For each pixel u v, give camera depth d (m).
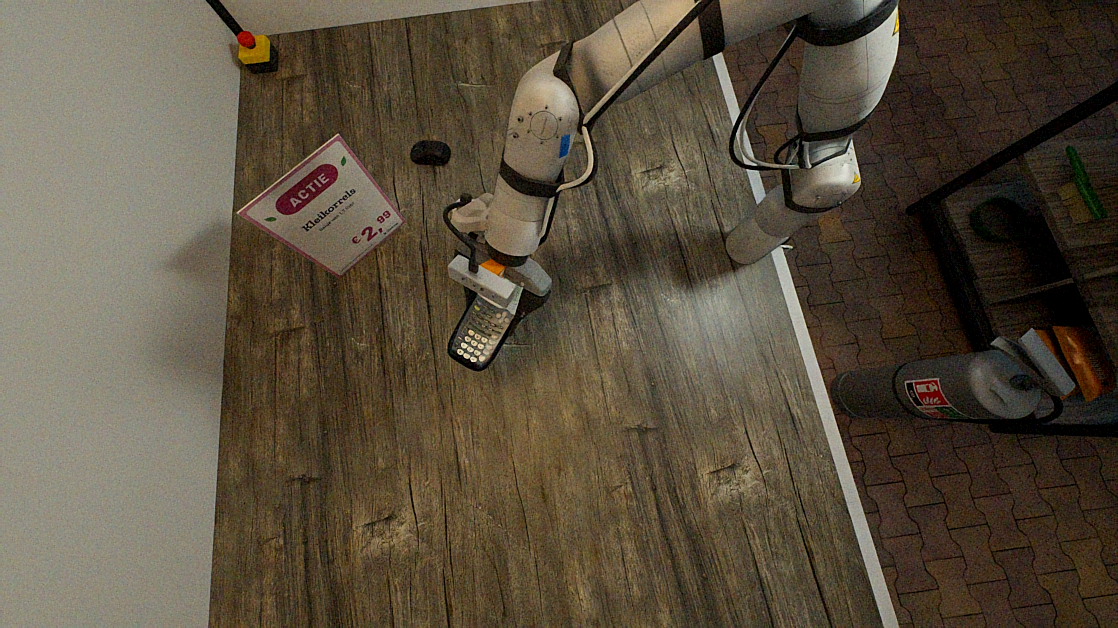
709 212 0.963
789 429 0.838
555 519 0.804
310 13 1.078
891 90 2.102
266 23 1.087
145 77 0.800
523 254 0.514
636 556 0.785
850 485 0.813
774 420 0.843
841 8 0.400
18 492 0.529
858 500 0.806
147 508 0.687
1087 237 1.396
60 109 0.642
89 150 0.676
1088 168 1.461
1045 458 1.651
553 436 0.843
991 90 2.092
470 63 1.082
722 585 0.770
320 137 1.033
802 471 0.818
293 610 0.772
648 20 0.342
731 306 0.905
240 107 1.060
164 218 0.798
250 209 0.648
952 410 1.236
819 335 1.792
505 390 0.868
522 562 0.786
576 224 0.961
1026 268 1.696
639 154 1.005
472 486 0.821
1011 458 1.654
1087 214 1.381
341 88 1.069
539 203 0.466
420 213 0.975
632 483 0.818
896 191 1.959
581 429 0.845
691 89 1.050
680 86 1.053
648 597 0.767
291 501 0.820
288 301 0.925
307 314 0.917
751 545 0.786
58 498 0.569
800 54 2.168
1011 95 2.082
